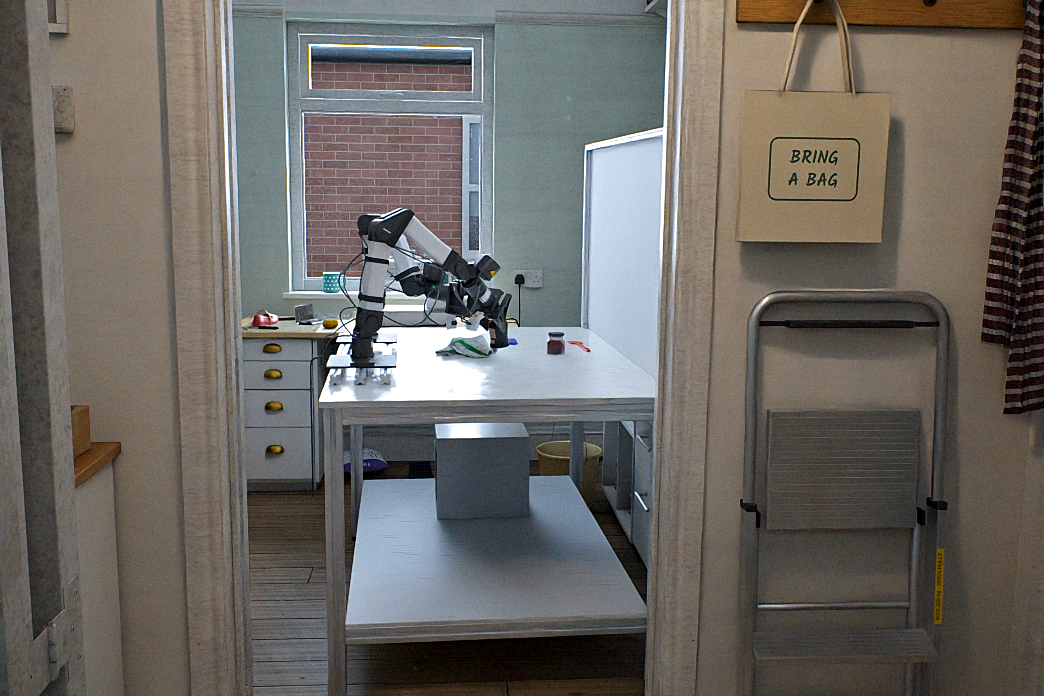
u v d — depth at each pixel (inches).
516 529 133.34
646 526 137.74
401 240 128.21
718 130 77.75
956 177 80.41
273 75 188.40
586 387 108.14
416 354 128.21
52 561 30.12
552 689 109.63
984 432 83.95
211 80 76.18
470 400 101.24
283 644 119.59
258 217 192.21
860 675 86.56
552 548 126.44
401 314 179.23
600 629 107.20
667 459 82.62
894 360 82.40
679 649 84.29
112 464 79.03
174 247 76.11
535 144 193.89
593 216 149.43
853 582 85.18
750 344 80.06
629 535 151.05
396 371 116.13
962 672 87.23
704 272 79.39
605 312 141.10
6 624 25.48
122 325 77.43
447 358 125.48
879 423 82.01
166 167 75.85
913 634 83.38
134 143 75.42
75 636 31.21
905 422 82.16
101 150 75.32
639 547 142.77
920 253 81.16
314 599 132.79
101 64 74.38
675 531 82.88
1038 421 82.91
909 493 82.61
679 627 84.02
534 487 152.27
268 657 116.24
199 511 79.40
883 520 82.60
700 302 79.74
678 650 84.34
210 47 75.85
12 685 25.84
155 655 81.69
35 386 29.30
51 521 29.93
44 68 28.81
